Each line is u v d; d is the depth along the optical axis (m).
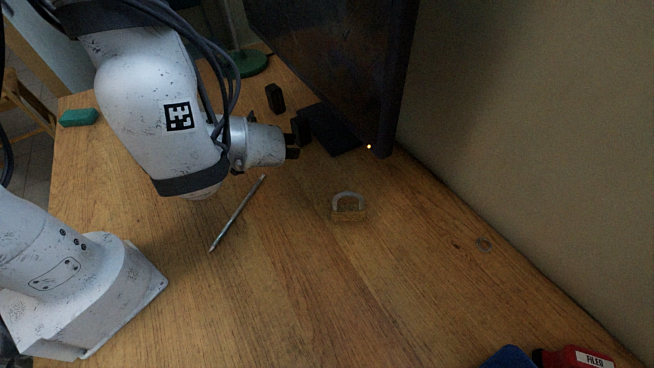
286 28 0.450
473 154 0.442
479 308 0.389
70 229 0.333
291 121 0.569
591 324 0.372
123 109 0.232
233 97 0.326
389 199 0.513
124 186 0.557
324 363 0.355
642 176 0.270
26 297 0.346
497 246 0.447
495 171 0.419
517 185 0.396
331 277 0.425
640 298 0.317
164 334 0.383
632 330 0.340
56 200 0.540
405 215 0.490
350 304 0.399
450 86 0.426
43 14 0.210
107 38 0.227
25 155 1.729
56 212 0.522
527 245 0.424
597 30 0.255
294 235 0.473
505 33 0.325
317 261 0.442
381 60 0.273
